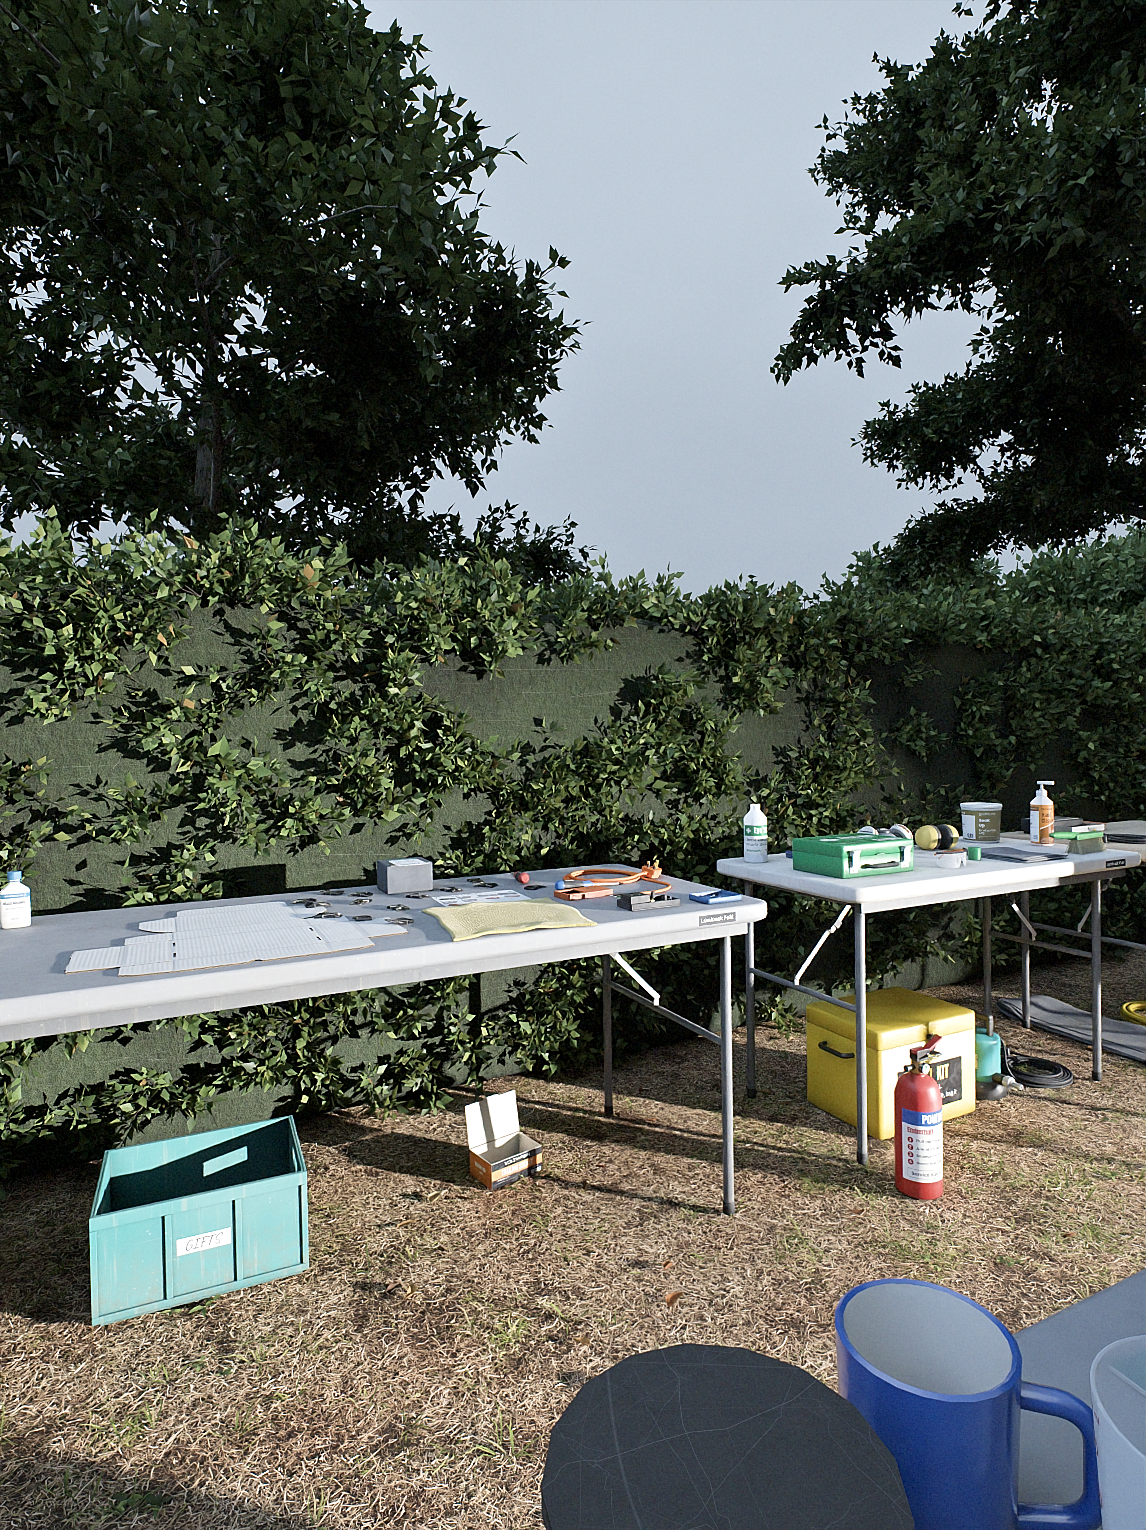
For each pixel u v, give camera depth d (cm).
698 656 305.3
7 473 856.0
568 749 274.0
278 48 915.2
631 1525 28.6
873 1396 37.2
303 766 243.9
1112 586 2934.0
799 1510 29.0
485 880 229.7
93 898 220.4
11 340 996.1
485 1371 148.6
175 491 1025.1
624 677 291.6
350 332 973.7
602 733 287.9
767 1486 30.0
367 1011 246.6
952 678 364.9
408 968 155.0
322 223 917.6
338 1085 240.4
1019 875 234.5
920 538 1135.6
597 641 284.8
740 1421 32.9
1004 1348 39.3
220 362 936.9
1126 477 929.1
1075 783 403.4
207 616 232.3
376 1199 205.3
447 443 1247.1
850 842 227.8
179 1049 229.8
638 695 294.2
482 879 231.4
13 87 745.4
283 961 146.8
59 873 217.0
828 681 316.1
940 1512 35.8
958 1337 42.0
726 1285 171.1
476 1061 268.3
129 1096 224.5
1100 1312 54.4
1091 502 942.1
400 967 153.9
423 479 1249.7
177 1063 229.7
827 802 315.7
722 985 195.0
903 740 341.1
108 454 946.2
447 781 249.7
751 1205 200.2
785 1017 317.4
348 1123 247.5
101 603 210.6
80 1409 141.6
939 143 724.3
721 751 305.8
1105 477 934.6
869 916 344.1
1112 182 536.9
